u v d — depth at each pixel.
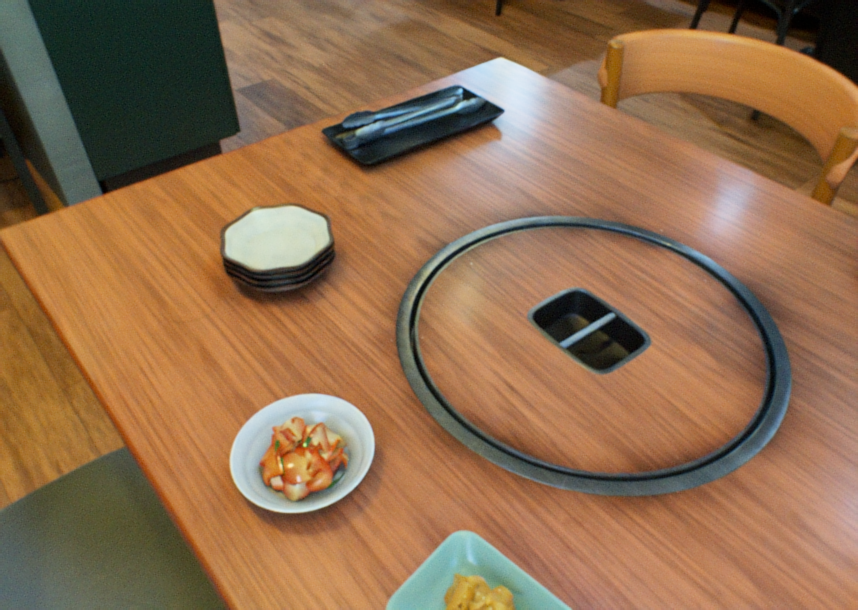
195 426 0.591
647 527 0.530
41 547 0.803
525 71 1.161
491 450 0.579
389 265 0.763
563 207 0.857
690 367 0.659
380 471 0.562
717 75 1.218
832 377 0.652
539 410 0.615
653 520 0.535
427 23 3.352
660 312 0.717
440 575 0.485
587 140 0.987
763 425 0.606
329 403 0.582
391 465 0.567
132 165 2.092
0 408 1.530
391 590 0.488
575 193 0.881
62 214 0.820
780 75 1.151
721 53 1.196
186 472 0.557
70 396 1.560
